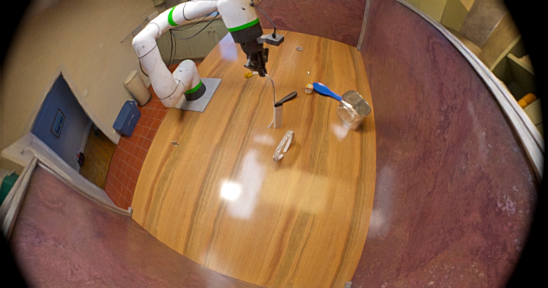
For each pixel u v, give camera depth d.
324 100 0.977
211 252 0.646
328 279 0.555
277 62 1.145
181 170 0.826
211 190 0.779
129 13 0.906
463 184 0.095
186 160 0.850
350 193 0.739
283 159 0.832
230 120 0.941
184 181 0.800
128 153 1.795
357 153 0.824
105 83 1.263
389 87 0.700
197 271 0.507
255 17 0.399
